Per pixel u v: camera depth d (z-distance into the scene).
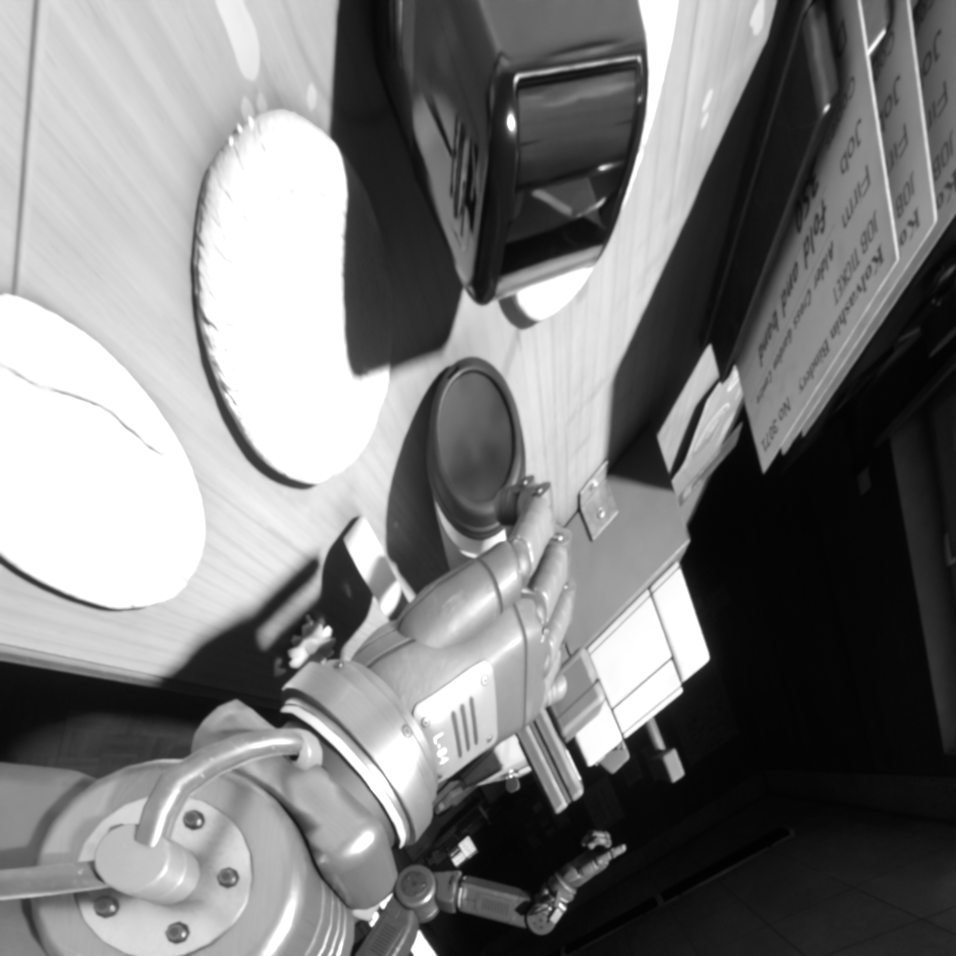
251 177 0.106
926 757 2.062
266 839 0.092
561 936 4.823
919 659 1.860
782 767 3.608
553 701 0.198
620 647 0.416
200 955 0.085
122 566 0.157
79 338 0.110
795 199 0.192
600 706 0.327
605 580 0.386
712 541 3.092
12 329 0.101
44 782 0.090
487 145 0.097
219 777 0.092
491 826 5.131
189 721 1.432
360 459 0.195
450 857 5.343
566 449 0.291
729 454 2.485
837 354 0.212
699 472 0.490
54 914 0.080
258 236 0.114
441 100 0.099
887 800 2.464
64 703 1.074
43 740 1.120
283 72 0.101
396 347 0.167
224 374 0.133
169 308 0.119
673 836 4.542
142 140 0.096
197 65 0.093
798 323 0.225
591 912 4.802
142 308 0.116
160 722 1.347
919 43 0.162
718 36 0.155
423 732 0.129
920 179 0.166
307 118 0.109
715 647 3.684
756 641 3.115
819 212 0.192
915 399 1.402
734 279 0.238
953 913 1.660
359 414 0.170
